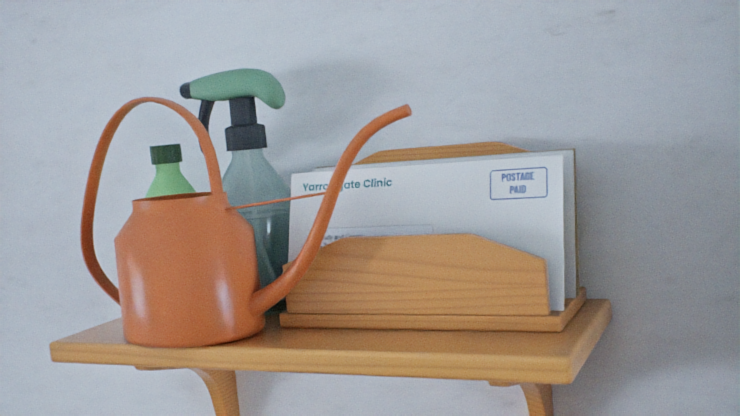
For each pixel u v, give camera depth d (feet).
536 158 2.045
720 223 2.102
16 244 3.087
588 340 1.916
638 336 2.220
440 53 2.338
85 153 2.899
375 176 2.221
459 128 2.344
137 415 2.959
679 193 2.132
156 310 2.108
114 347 2.232
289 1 2.506
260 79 2.369
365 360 1.929
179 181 2.552
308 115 2.530
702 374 2.167
